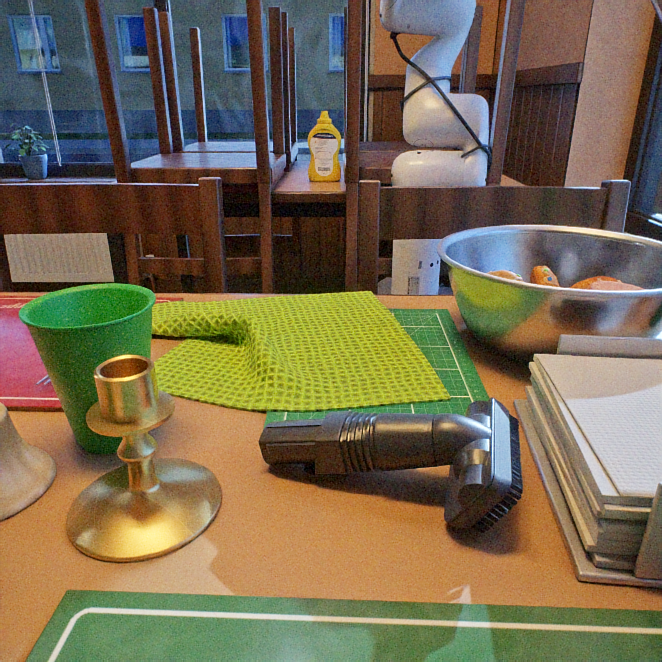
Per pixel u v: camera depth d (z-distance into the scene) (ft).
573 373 1.286
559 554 0.999
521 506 1.116
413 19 3.235
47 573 0.962
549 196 2.618
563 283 2.073
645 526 0.911
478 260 2.048
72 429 1.273
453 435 1.064
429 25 3.262
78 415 1.219
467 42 5.222
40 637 0.830
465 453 1.038
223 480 1.194
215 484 1.159
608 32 4.914
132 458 1.031
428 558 0.991
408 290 3.569
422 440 1.078
